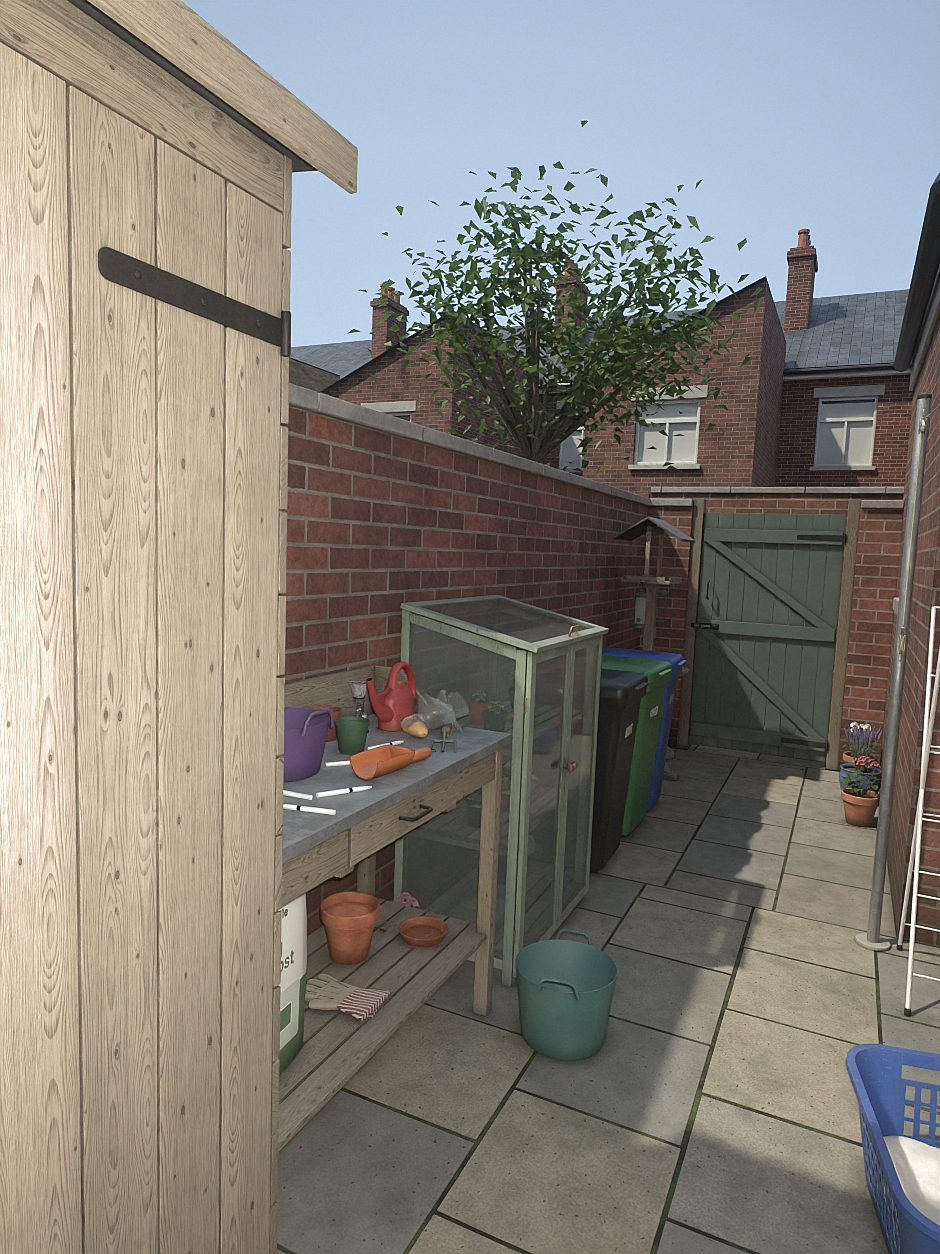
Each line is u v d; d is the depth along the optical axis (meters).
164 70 0.896
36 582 0.803
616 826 3.671
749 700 5.708
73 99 0.798
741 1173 1.848
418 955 2.265
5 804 0.792
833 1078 2.201
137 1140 0.985
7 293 0.753
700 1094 2.118
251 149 1.028
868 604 5.288
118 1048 0.946
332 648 2.406
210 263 0.979
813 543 5.424
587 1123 1.991
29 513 0.791
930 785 2.956
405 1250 1.615
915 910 2.581
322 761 2.002
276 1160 1.250
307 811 1.620
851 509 5.306
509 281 8.668
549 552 4.052
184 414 0.960
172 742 0.985
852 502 5.301
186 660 0.995
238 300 1.027
